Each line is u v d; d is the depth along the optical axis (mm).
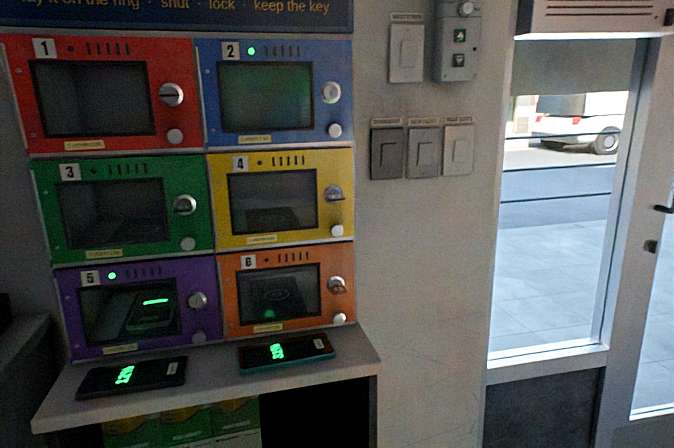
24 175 897
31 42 604
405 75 1010
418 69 1013
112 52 627
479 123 1092
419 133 1054
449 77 997
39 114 626
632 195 1335
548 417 1517
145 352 751
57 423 623
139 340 744
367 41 980
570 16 1084
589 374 1508
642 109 1283
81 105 875
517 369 1405
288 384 692
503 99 1155
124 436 762
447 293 1201
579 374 1498
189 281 737
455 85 1053
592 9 1093
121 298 951
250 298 934
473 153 1101
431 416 1298
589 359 1463
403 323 1194
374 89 1011
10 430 802
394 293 1163
